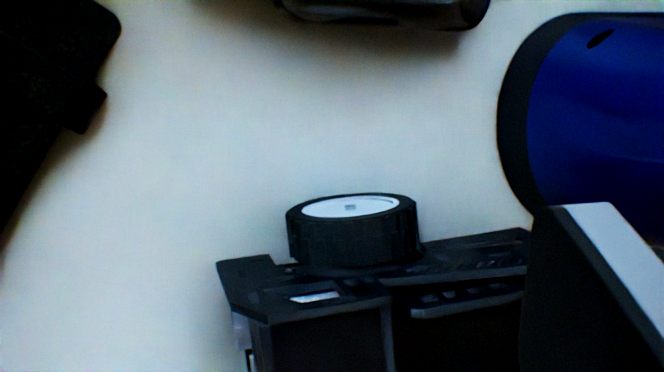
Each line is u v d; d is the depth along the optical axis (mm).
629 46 251
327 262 266
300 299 259
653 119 225
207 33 285
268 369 234
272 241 303
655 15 304
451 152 313
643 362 55
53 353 291
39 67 259
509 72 308
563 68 276
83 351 294
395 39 301
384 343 243
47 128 265
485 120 314
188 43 284
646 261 65
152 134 287
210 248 298
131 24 279
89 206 286
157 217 292
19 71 258
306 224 269
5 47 256
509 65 310
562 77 274
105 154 284
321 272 283
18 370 289
